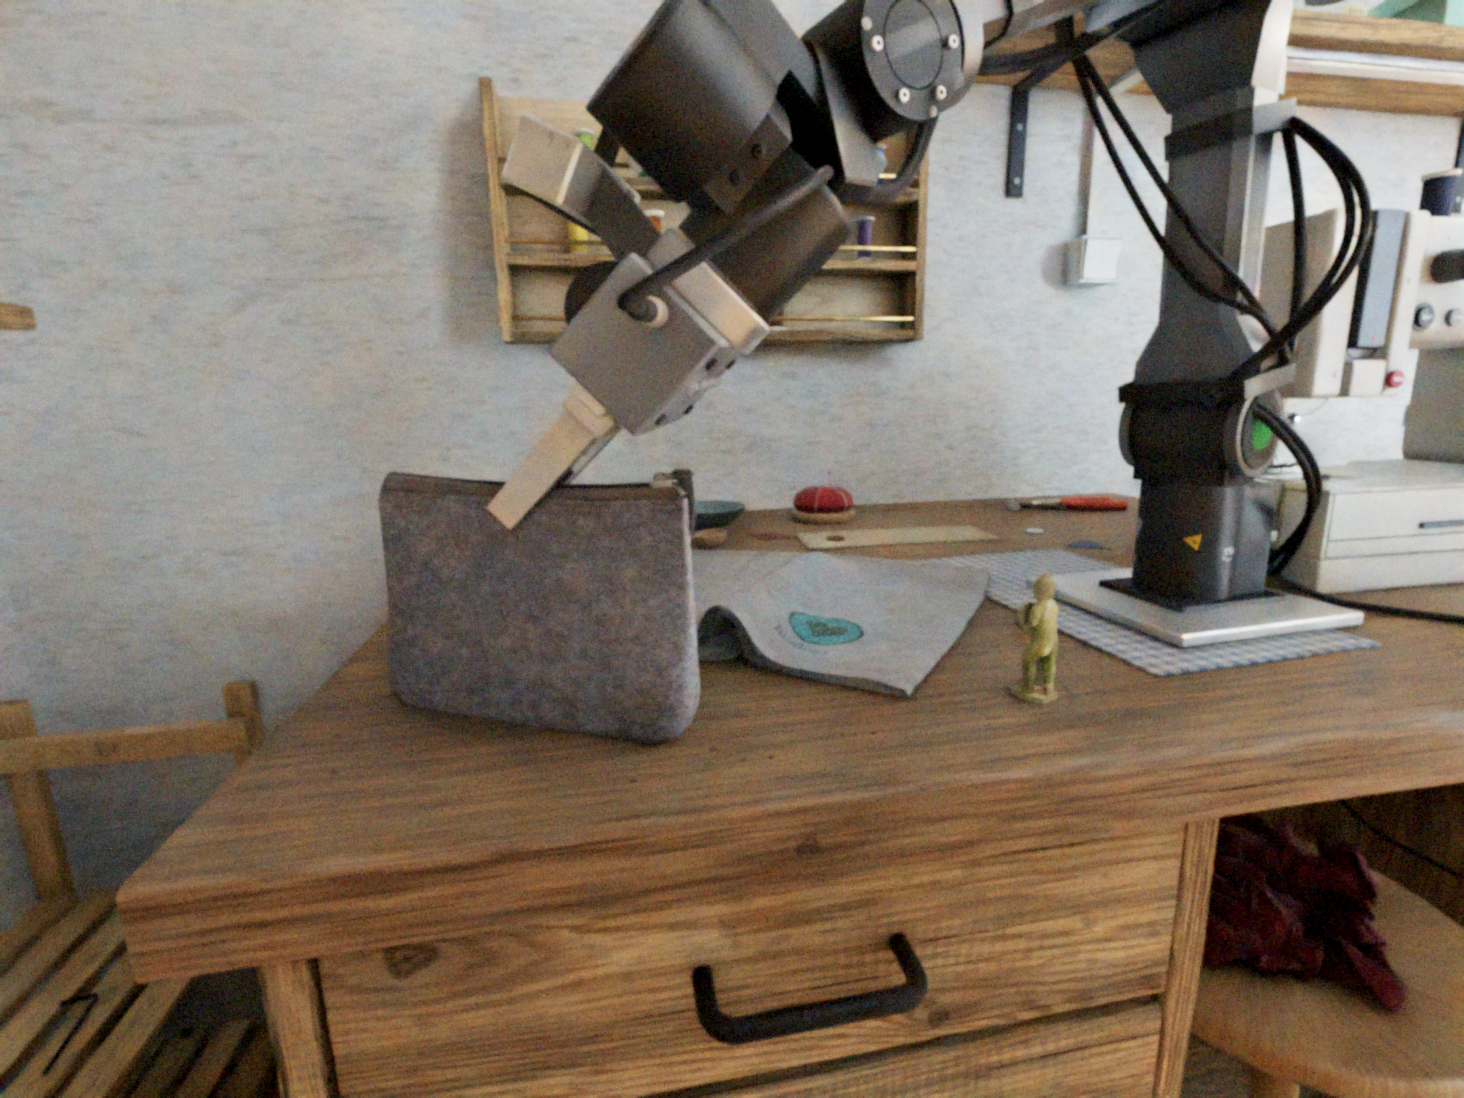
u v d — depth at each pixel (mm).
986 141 986
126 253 819
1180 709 357
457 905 261
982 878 341
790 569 524
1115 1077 386
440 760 320
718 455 1001
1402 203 1135
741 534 839
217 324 851
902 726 344
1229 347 455
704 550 731
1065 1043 373
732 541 799
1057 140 1006
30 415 833
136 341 839
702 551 726
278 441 889
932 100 292
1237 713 351
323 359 881
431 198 868
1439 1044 498
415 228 872
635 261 264
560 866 266
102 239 812
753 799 284
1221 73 427
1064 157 1012
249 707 853
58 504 856
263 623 928
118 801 938
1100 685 388
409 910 258
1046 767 305
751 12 257
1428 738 341
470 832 266
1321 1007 529
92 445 851
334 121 833
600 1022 315
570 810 279
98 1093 601
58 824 851
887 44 276
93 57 778
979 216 1006
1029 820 305
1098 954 365
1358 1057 489
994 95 976
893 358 1023
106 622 892
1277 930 555
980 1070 365
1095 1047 378
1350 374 546
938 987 349
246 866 248
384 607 954
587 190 281
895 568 637
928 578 600
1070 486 1121
